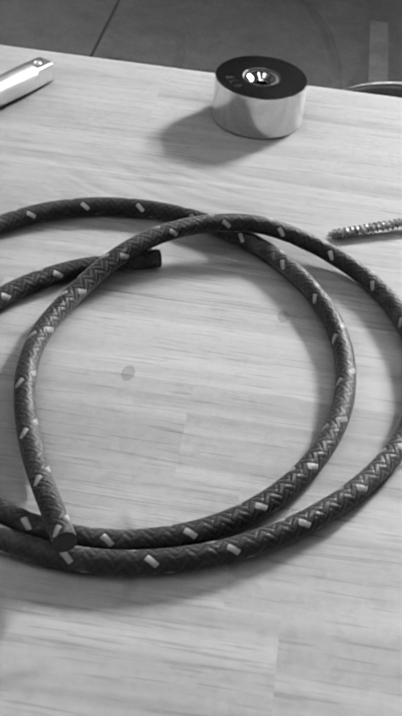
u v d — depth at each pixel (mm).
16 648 253
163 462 302
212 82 485
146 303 357
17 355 332
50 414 313
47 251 375
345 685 252
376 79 2456
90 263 361
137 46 2493
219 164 430
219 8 2699
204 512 289
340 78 2448
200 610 265
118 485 294
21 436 296
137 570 267
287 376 335
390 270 383
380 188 426
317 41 2593
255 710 245
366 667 256
